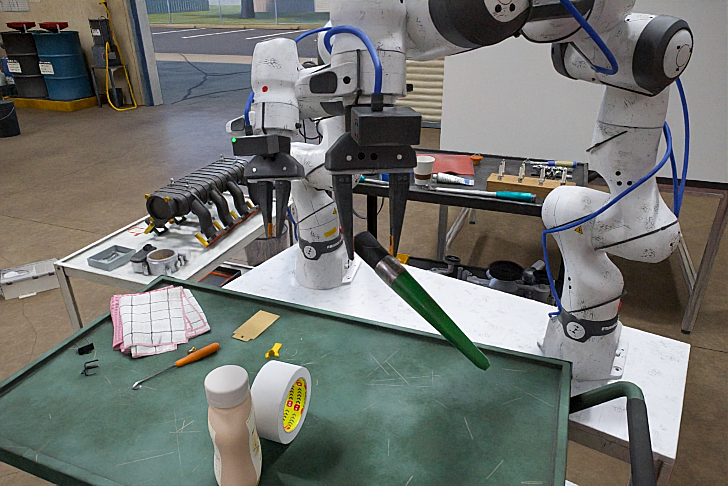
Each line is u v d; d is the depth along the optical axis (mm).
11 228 3627
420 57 651
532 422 803
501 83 2256
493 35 556
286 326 1042
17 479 1742
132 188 4343
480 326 1284
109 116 6932
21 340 2445
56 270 1785
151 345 972
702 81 1985
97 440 782
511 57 2199
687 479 1707
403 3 587
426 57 647
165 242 1940
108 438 785
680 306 2630
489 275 2296
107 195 4199
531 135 2298
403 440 774
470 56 2258
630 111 888
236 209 2068
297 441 775
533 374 903
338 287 1462
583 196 1012
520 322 1297
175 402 852
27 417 826
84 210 3913
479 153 2259
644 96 870
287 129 940
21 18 7819
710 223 3546
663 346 1203
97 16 7293
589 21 723
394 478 714
